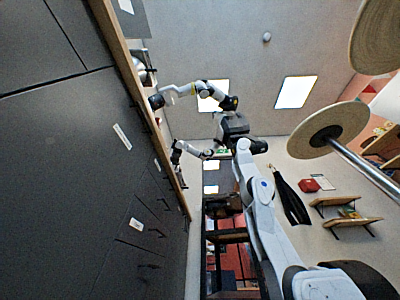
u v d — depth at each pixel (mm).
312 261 1350
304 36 1810
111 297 344
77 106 279
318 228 1582
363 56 617
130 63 429
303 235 1529
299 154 1123
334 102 2570
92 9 332
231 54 1911
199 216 1724
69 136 260
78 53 288
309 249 1427
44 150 218
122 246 397
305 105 2581
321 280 344
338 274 364
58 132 241
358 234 1524
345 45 1911
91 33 325
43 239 211
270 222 478
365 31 551
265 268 437
